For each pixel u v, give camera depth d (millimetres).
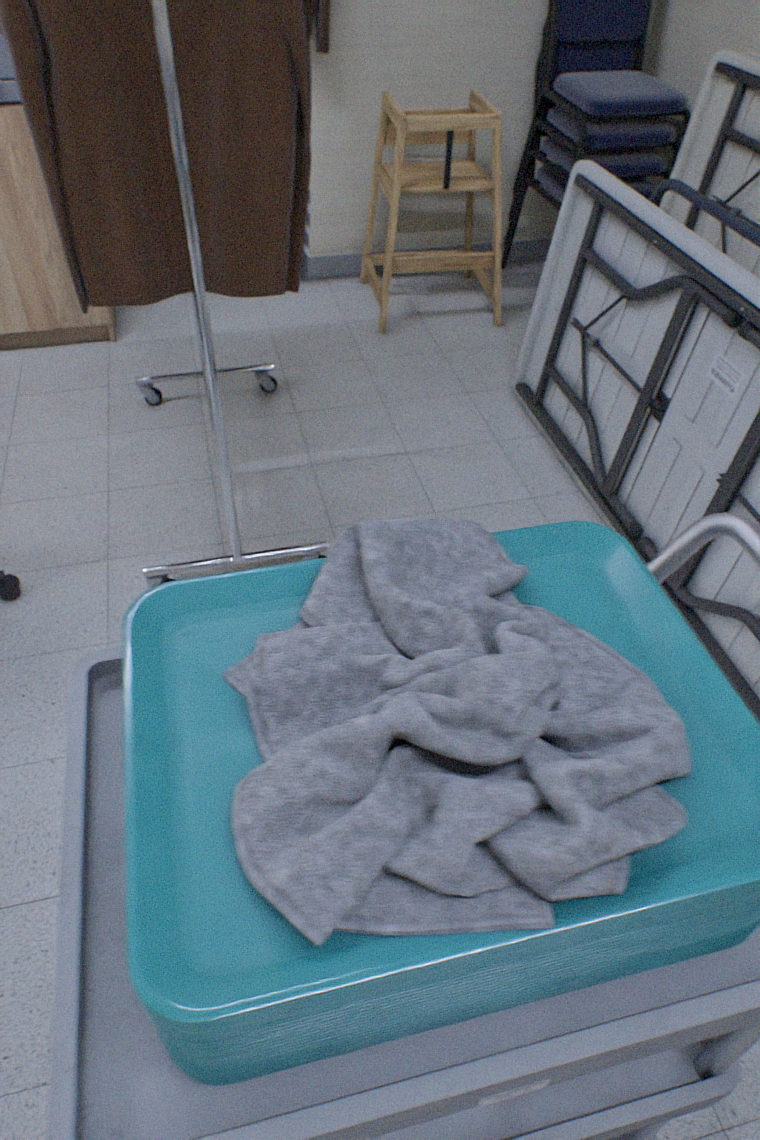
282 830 511
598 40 2874
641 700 561
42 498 2282
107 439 2506
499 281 3013
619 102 2653
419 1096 505
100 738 727
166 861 509
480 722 519
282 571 692
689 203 2722
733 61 2446
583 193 2289
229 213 1494
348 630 623
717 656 1809
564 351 2435
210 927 483
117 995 568
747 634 1753
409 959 456
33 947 1374
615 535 734
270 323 3110
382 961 456
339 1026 490
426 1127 783
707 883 492
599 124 2784
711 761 577
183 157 1325
